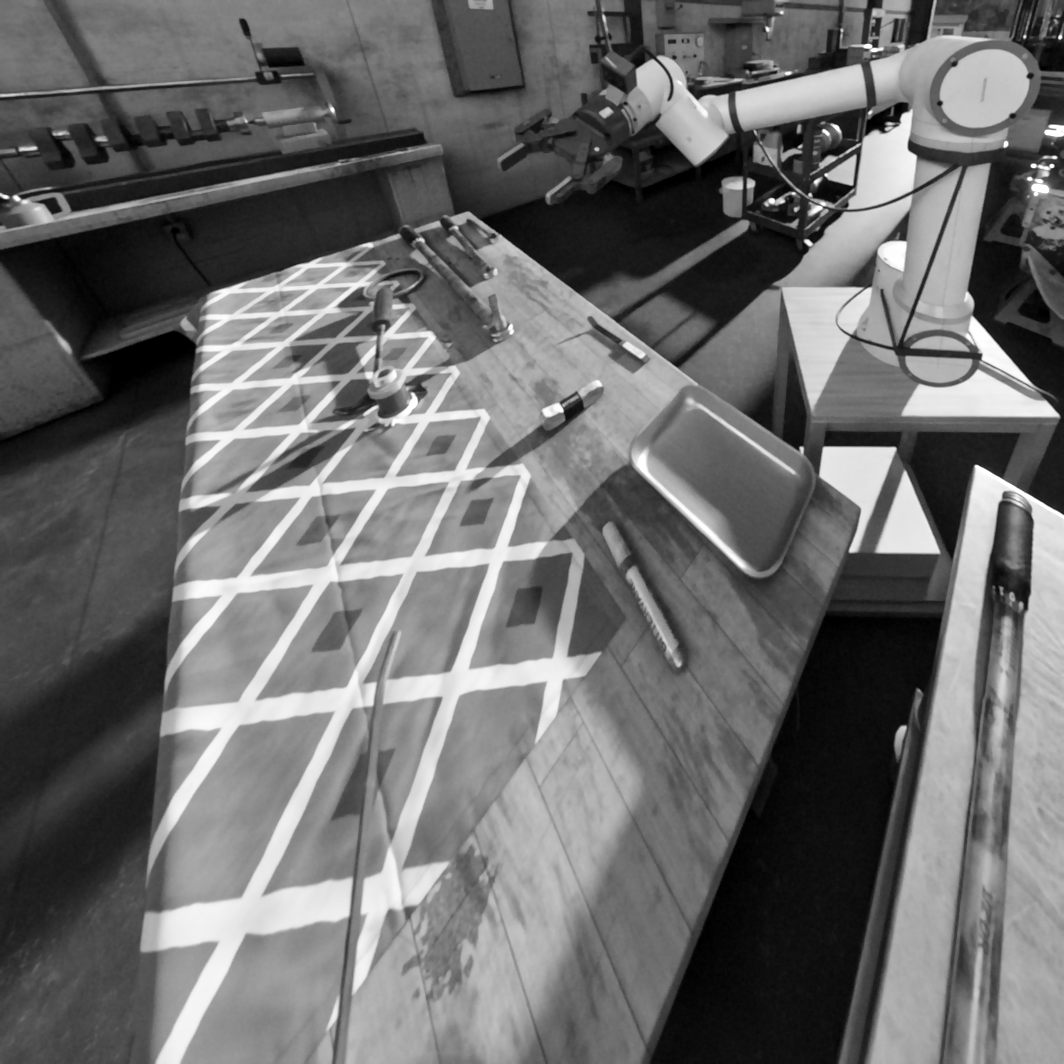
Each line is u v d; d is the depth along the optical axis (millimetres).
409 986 243
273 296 869
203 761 317
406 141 2204
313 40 2139
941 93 470
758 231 2750
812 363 779
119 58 1702
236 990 242
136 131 1775
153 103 1793
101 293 1797
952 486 1256
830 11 6906
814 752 799
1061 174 1652
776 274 2331
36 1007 595
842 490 1030
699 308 2056
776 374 1090
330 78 2222
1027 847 283
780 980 608
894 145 4798
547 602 404
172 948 252
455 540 453
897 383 734
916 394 712
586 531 461
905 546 919
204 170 1676
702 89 3491
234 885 272
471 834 289
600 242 2691
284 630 387
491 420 591
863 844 709
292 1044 229
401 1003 239
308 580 421
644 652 372
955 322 579
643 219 3006
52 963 623
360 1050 228
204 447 554
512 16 2862
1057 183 1680
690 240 2707
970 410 682
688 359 1742
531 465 531
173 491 1258
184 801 300
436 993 241
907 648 931
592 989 242
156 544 1129
